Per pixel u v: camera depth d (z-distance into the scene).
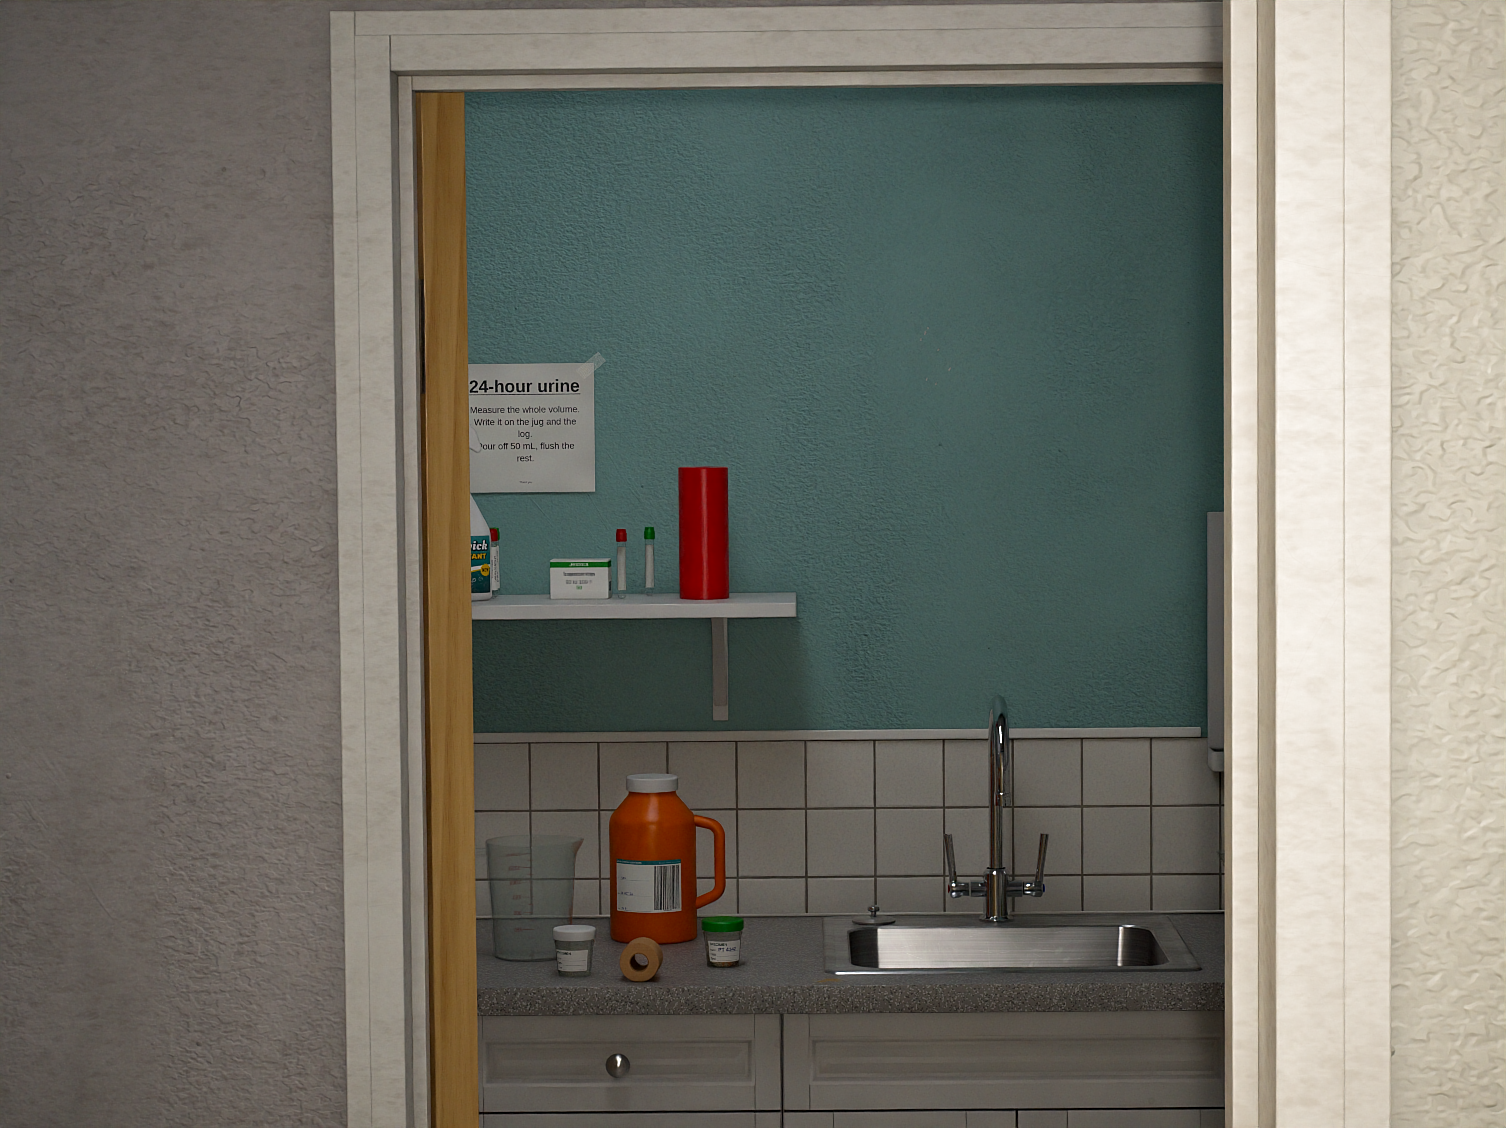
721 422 5.634
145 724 3.055
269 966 3.066
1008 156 5.605
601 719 5.663
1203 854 5.664
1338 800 1.560
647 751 5.664
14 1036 3.072
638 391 5.632
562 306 5.626
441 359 3.184
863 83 3.061
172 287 3.033
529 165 5.614
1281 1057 1.567
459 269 3.191
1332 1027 1.566
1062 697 5.653
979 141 5.604
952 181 5.608
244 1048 3.070
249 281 3.032
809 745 5.661
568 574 5.531
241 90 3.023
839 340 5.624
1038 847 5.594
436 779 3.200
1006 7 3.000
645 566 5.583
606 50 3.006
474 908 3.227
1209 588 5.627
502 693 5.662
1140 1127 5.103
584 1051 5.112
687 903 5.437
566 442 5.636
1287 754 1.559
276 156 3.026
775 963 5.242
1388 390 1.550
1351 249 1.546
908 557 5.643
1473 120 1.554
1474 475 1.563
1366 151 1.544
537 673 5.660
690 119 5.607
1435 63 1.553
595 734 5.657
